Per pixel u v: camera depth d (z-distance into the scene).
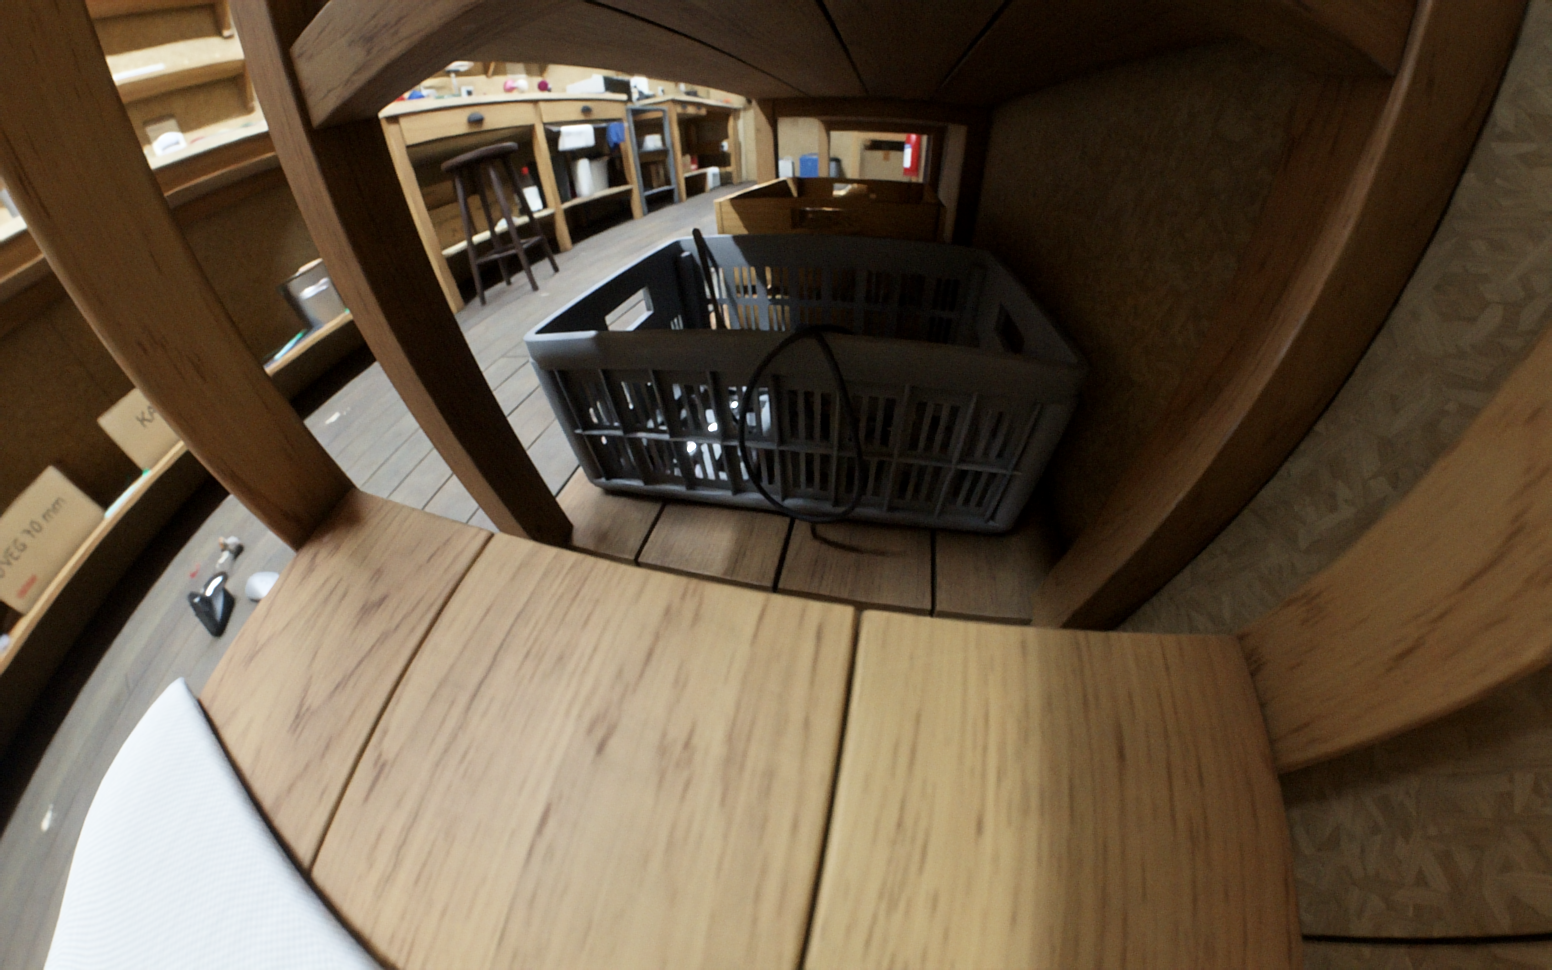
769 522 0.345
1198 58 0.109
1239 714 0.065
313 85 0.057
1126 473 0.184
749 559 0.319
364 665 0.076
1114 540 0.188
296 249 0.775
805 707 0.080
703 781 0.069
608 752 0.071
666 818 0.063
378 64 0.059
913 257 0.421
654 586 0.101
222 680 0.058
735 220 0.464
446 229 1.192
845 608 0.097
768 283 0.524
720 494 0.336
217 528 0.460
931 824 0.062
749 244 0.439
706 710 0.079
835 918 0.050
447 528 0.114
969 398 0.238
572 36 0.165
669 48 0.241
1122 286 0.244
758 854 0.059
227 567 0.389
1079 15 0.123
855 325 0.499
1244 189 0.113
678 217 2.235
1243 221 0.119
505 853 0.053
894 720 0.077
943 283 0.437
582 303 0.302
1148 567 0.175
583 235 2.146
